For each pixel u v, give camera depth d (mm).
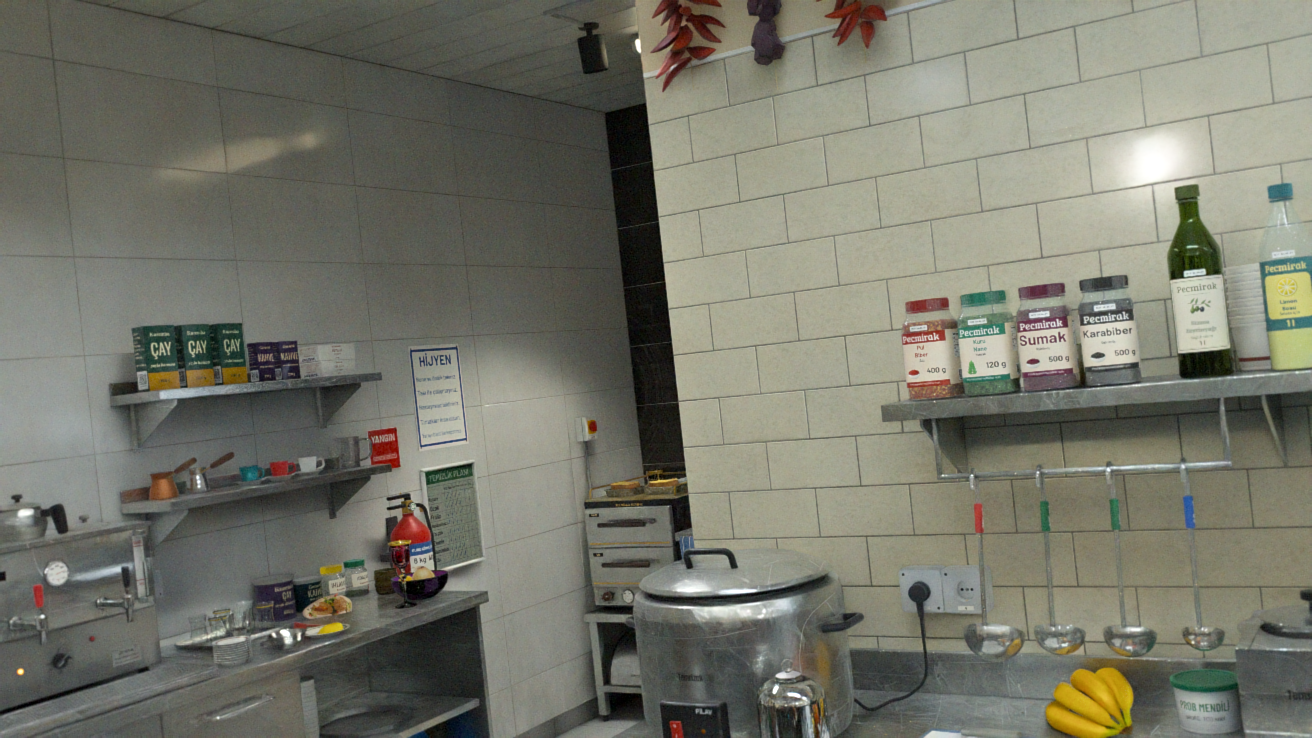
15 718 2947
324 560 4445
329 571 4315
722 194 2579
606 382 6069
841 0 2362
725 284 2587
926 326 2127
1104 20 2165
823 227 2464
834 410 2472
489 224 5417
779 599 2060
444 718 4111
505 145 5566
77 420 3688
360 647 4521
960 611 2313
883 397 2416
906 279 2379
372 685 4533
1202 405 2114
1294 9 2010
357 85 4811
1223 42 2067
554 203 5842
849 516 2467
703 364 2625
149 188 3973
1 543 3224
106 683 3381
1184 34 2098
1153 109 2130
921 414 2116
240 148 4299
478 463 5206
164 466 3924
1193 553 1929
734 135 2558
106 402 3774
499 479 5312
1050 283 2237
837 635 2130
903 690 2396
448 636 4325
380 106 4908
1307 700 1737
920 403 2116
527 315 5585
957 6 2299
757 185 2536
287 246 4436
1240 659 1780
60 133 3730
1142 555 2178
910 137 2360
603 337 6084
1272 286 1854
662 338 6176
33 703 3228
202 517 4026
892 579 2426
